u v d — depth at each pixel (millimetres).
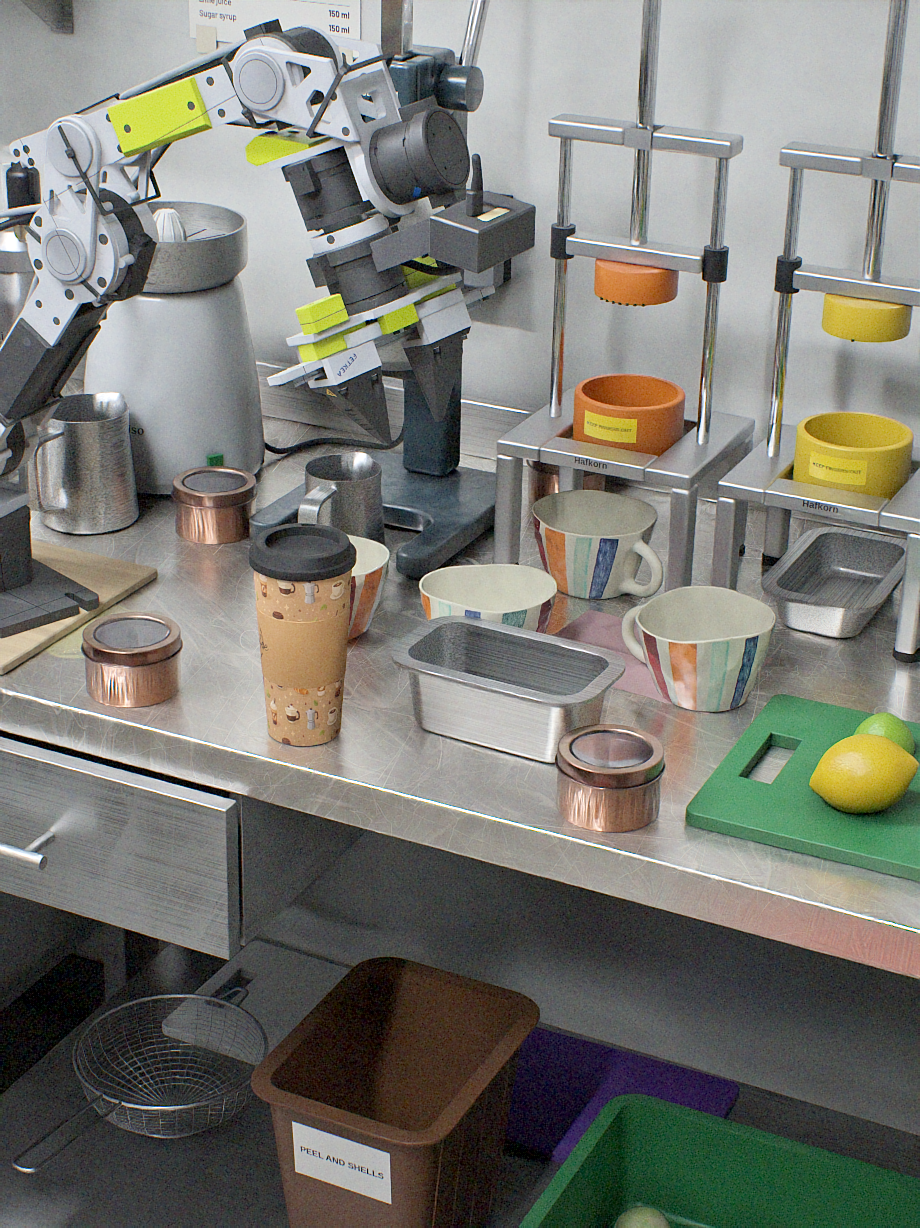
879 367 2144
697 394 2238
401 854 2623
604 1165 2208
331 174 1650
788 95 2086
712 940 2474
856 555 2075
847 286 1892
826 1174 2170
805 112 2085
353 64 1613
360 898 2676
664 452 1996
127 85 2400
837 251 2120
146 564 2074
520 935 2590
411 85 1965
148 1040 2520
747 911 1594
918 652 1921
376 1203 2055
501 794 1696
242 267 2185
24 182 2304
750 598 1867
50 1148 2345
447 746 1764
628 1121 2244
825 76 2064
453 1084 2245
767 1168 2197
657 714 1822
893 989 2394
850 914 1557
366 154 1624
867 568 2073
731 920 1602
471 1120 2098
